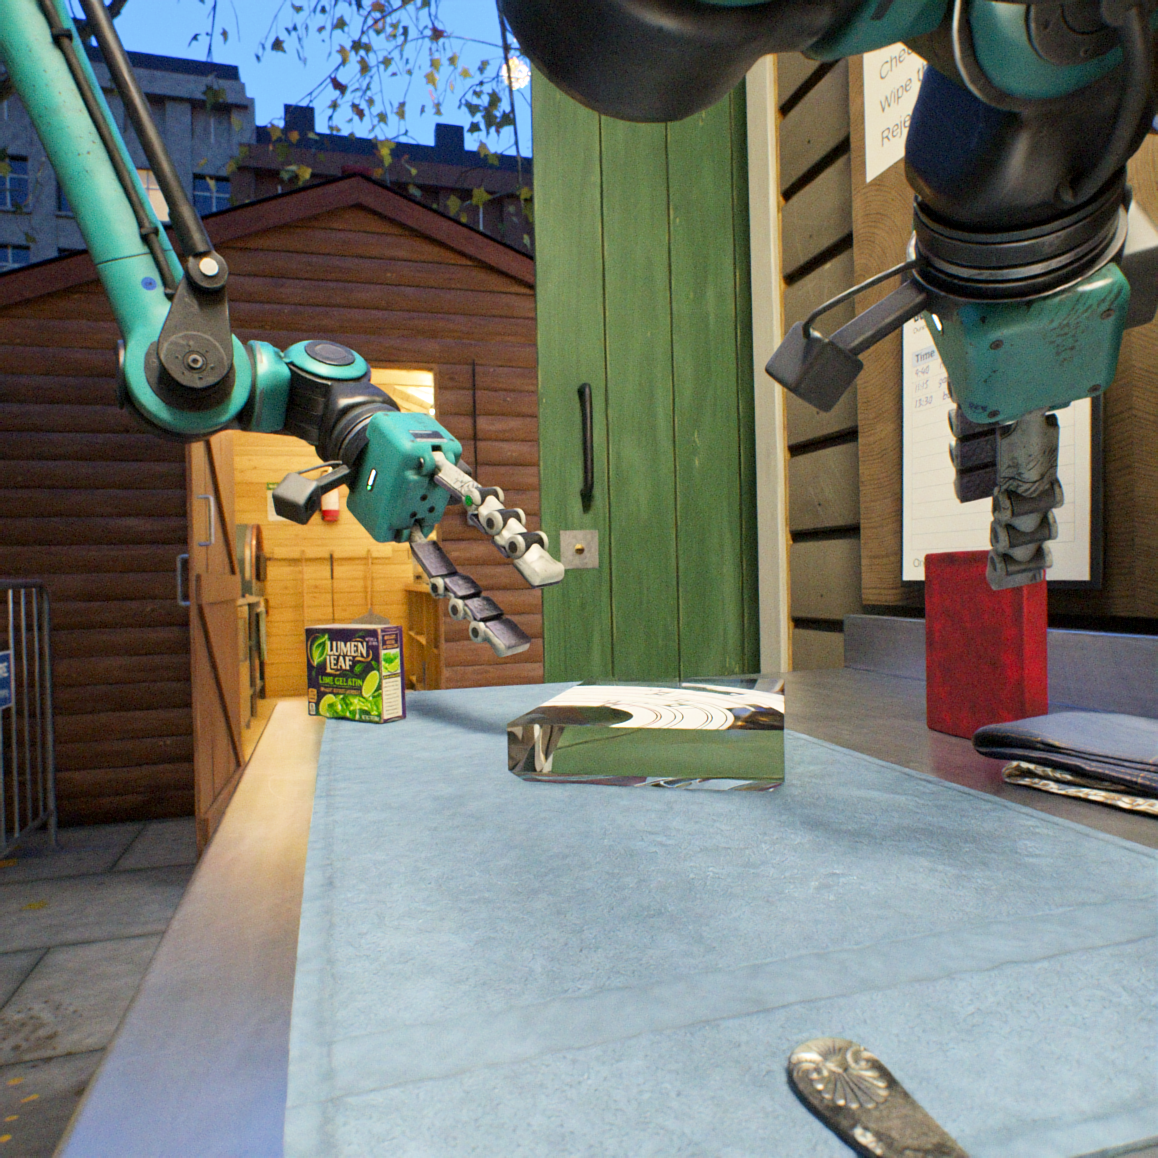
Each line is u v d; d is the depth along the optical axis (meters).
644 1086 0.173
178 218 0.526
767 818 0.359
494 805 0.388
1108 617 0.658
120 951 2.226
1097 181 0.232
